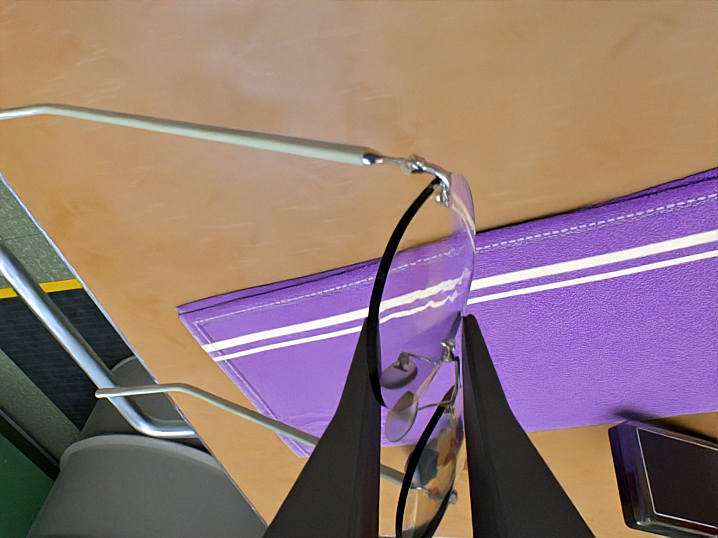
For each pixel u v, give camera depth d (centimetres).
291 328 37.9
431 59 25.2
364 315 36.0
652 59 23.6
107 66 28.0
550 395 38.1
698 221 27.7
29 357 183.5
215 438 49.6
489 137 27.1
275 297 36.2
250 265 35.2
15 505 203.7
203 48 26.6
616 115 25.4
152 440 146.1
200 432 49.3
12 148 32.3
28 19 27.1
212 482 145.2
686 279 30.2
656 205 27.6
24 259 153.0
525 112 26.0
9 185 34.3
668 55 23.4
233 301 37.1
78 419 204.6
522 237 30.1
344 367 39.8
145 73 27.9
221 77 27.4
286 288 35.6
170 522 135.0
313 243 33.2
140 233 35.0
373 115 27.3
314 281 34.8
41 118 30.6
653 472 34.8
